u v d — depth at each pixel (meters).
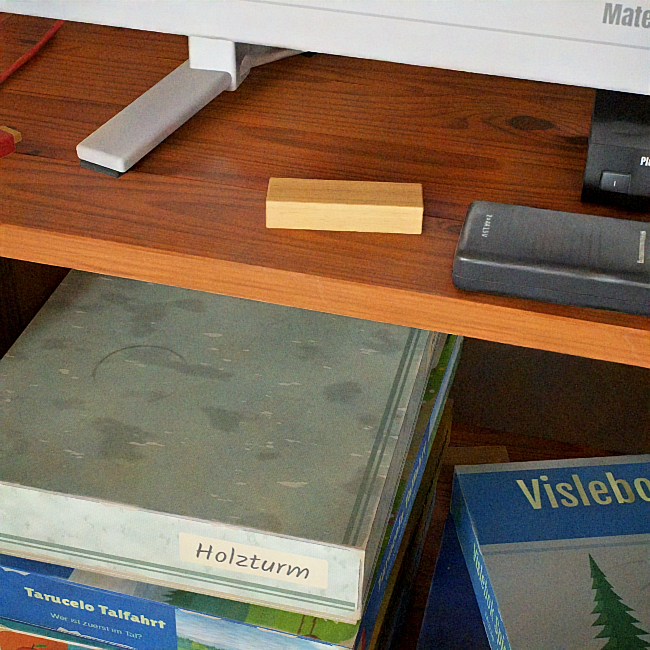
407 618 1.008
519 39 0.620
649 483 0.892
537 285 0.537
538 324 0.540
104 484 0.717
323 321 0.861
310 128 0.683
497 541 0.840
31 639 0.780
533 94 0.728
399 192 0.593
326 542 0.683
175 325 0.852
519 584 0.808
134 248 0.575
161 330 0.847
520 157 0.660
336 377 0.808
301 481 0.724
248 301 0.879
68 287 0.888
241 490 0.716
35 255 0.593
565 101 0.721
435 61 0.639
